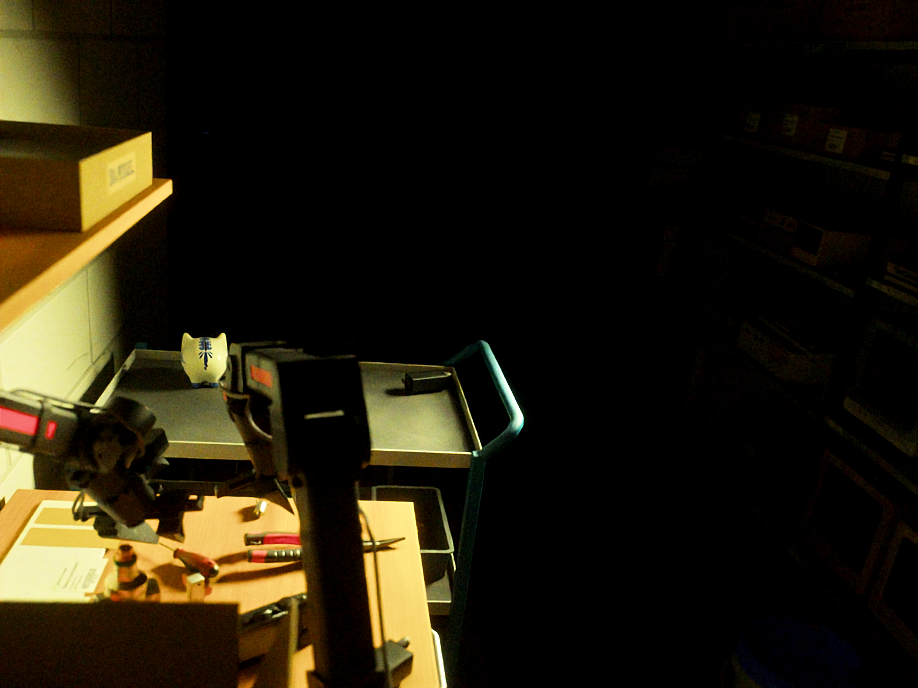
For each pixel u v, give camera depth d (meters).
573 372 3.558
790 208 3.820
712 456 3.344
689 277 3.674
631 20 5.882
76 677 0.652
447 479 3.053
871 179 3.242
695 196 3.911
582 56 5.936
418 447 1.547
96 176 0.814
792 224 2.893
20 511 1.196
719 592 2.640
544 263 6.413
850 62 3.419
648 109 4.435
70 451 0.841
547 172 6.219
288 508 1.109
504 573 2.618
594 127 6.134
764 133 3.158
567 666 2.237
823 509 2.606
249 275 4.994
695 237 3.613
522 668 2.211
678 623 2.466
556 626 2.395
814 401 2.752
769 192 4.019
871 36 2.510
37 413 0.774
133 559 0.975
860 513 2.427
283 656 0.603
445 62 5.850
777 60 4.015
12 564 1.068
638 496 3.197
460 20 5.757
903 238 2.750
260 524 1.232
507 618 2.406
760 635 2.078
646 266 4.208
